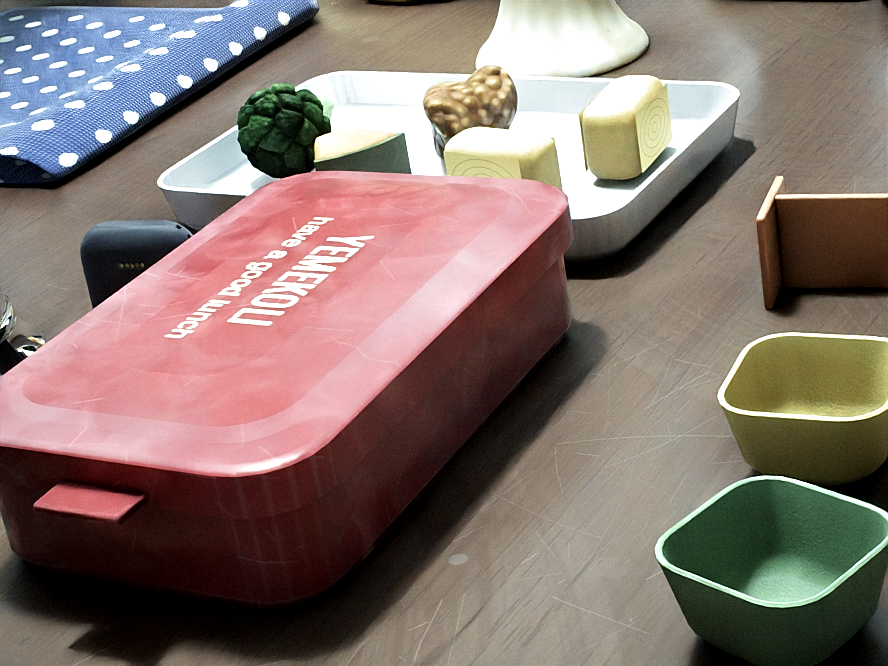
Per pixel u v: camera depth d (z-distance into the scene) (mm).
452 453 551
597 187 728
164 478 486
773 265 615
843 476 504
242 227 612
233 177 793
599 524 515
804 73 817
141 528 505
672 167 691
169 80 908
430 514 534
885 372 529
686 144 700
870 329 593
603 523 515
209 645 492
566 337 622
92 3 1126
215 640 493
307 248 583
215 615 504
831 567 465
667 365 592
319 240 588
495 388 572
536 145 692
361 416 496
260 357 518
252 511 478
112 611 514
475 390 561
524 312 586
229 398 501
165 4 1096
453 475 551
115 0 1123
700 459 538
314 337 526
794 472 509
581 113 724
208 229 626
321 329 530
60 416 514
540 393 589
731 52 858
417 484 533
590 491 531
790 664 435
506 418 578
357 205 610
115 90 889
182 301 561
